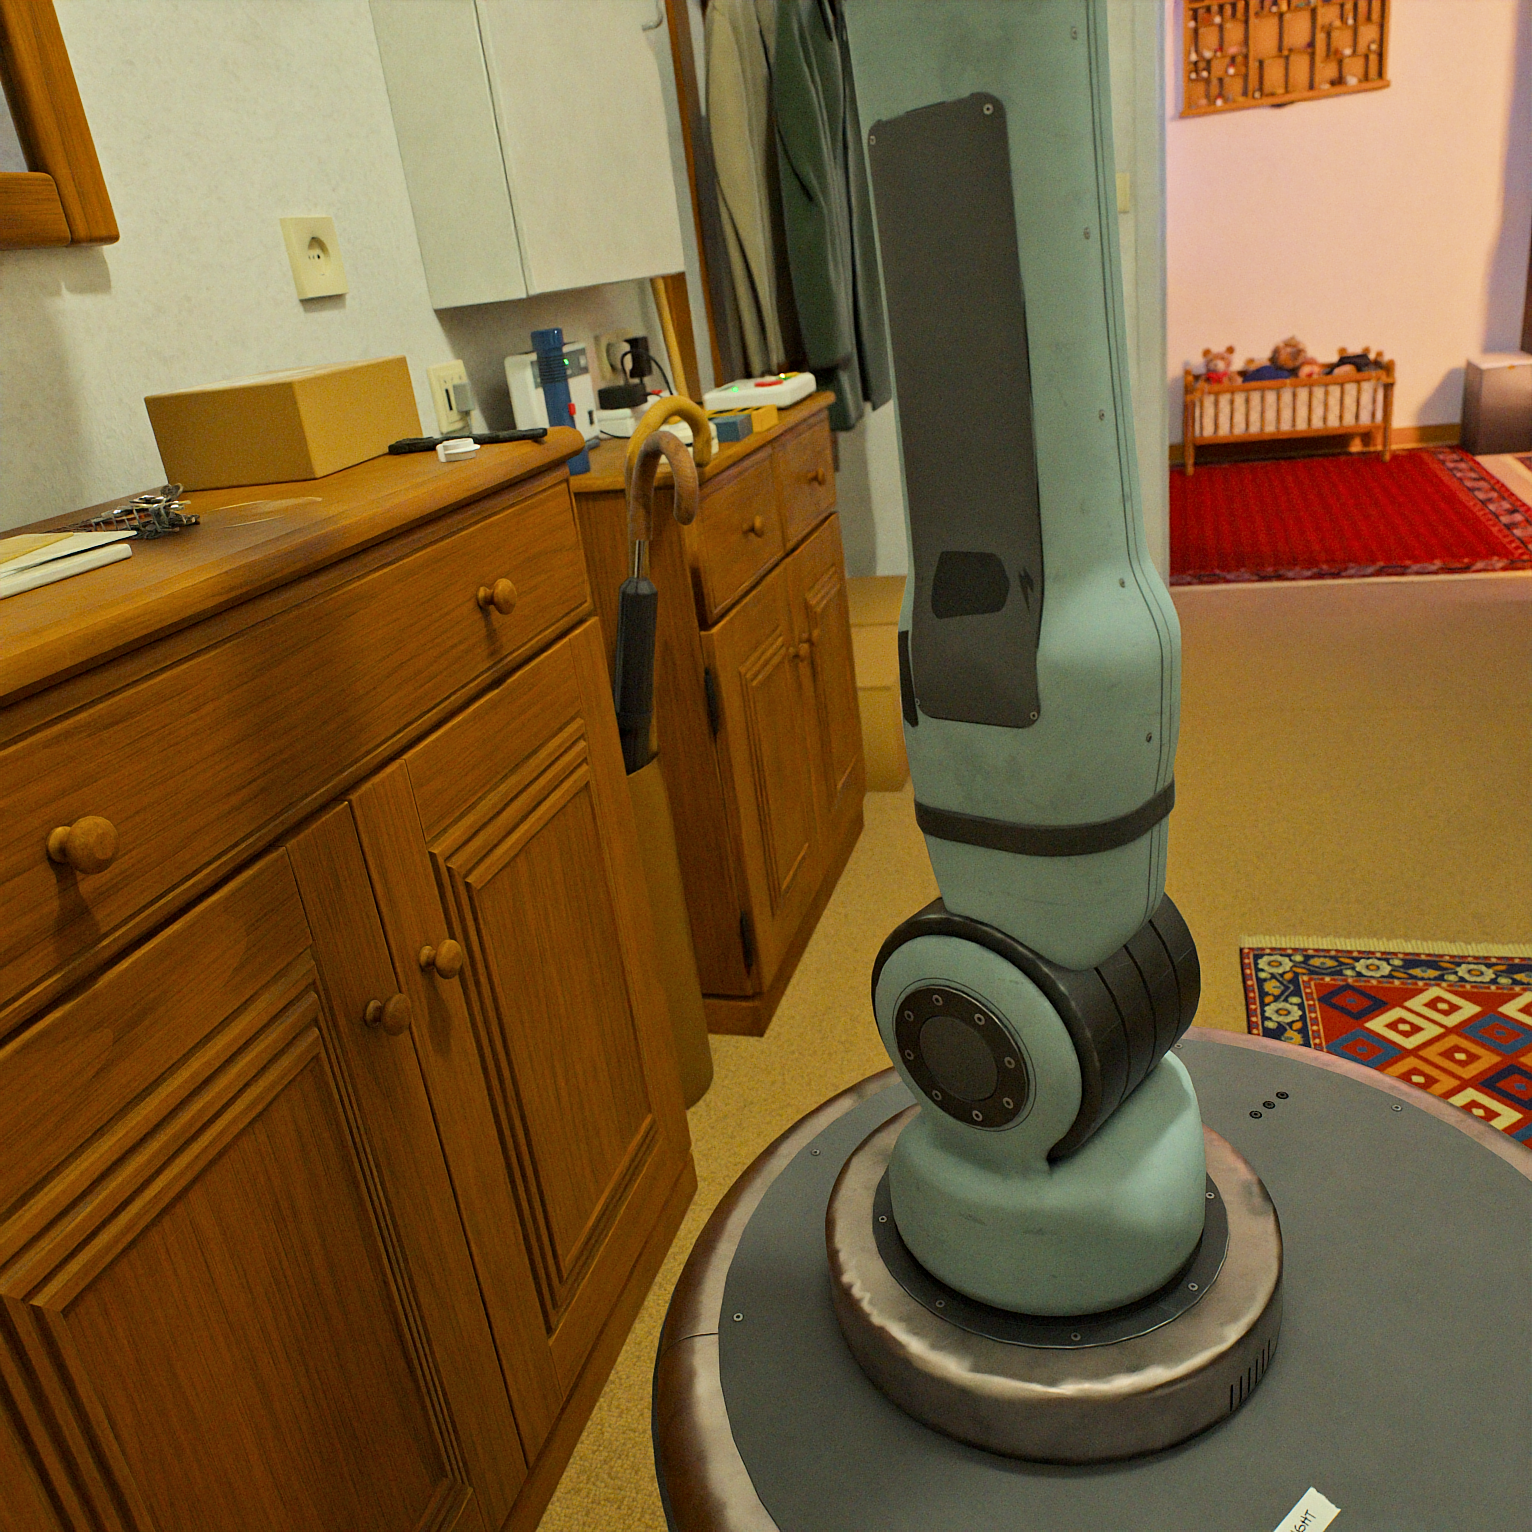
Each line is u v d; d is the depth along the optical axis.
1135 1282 0.658
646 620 1.432
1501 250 4.760
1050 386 0.521
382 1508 0.885
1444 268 4.832
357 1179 0.855
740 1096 1.685
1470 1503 0.601
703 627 1.602
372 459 1.125
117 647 0.666
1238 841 2.173
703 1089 1.689
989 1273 0.663
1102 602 0.547
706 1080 1.696
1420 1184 0.793
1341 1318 0.707
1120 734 0.560
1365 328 4.982
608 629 1.616
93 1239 0.653
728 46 2.160
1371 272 4.903
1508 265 4.772
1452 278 4.837
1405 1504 0.605
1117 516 0.549
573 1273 1.171
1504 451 4.694
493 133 1.481
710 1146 1.598
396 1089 0.918
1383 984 1.734
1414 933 1.848
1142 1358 0.641
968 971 0.622
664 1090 1.404
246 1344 0.756
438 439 1.130
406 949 0.931
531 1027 1.094
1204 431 4.948
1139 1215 0.647
